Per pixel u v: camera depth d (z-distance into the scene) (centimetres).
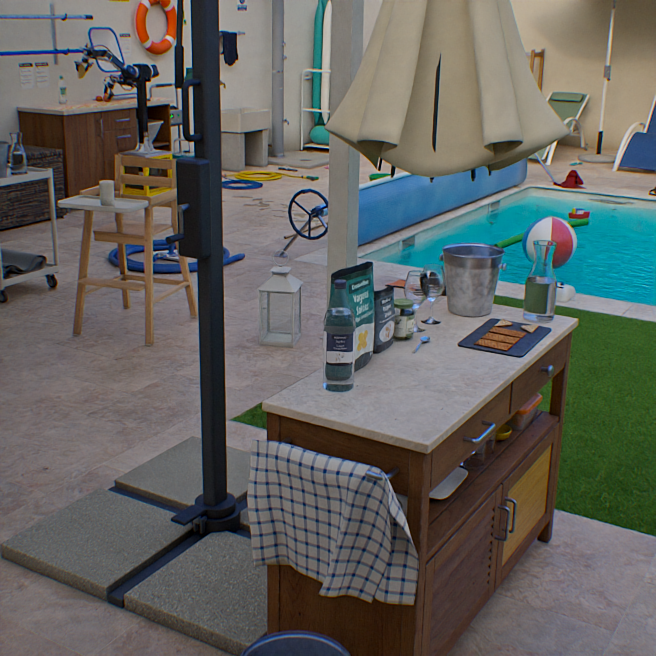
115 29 915.7
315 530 233.0
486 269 302.2
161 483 355.6
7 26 808.2
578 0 1267.2
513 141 403.0
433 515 252.8
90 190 521.0
